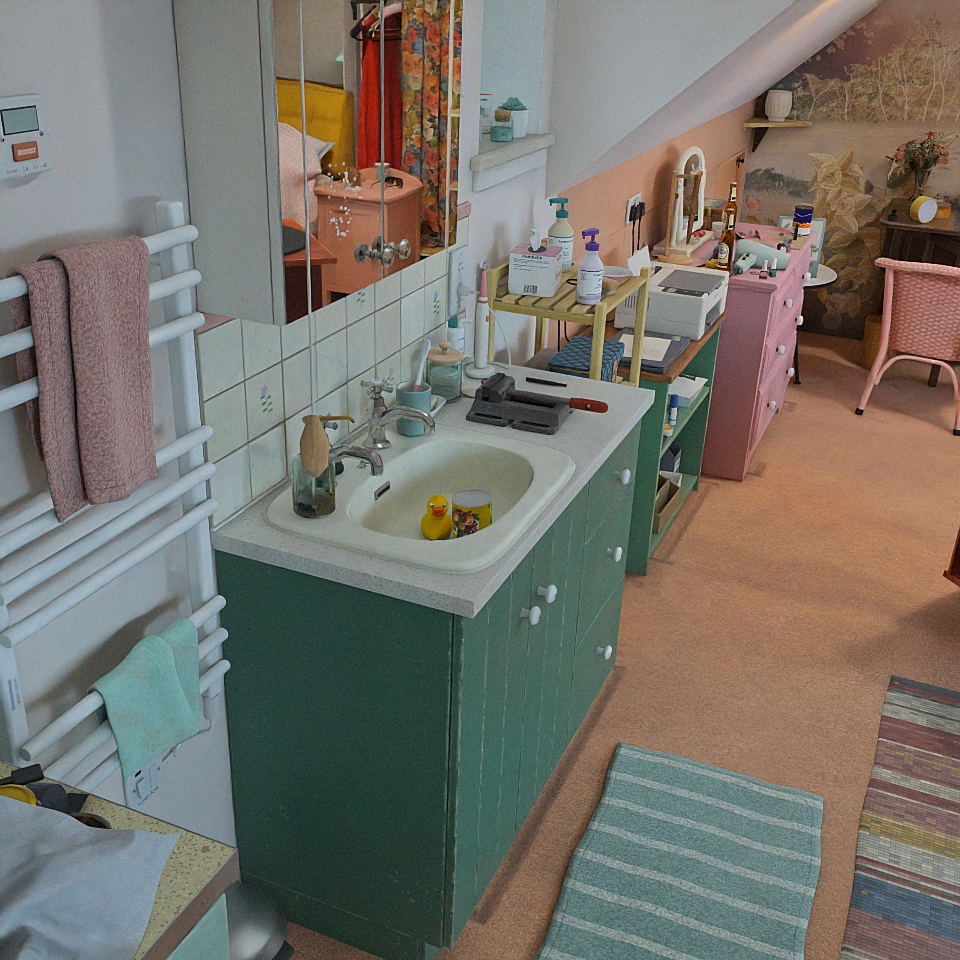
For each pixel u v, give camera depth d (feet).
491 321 9.029
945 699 9.792
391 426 7.501
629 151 11.317
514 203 9.391
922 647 10.555
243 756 6.824
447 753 6.120
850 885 7.784
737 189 18.792
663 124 11.036
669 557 11.958
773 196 18.909
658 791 8.541
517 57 9.386
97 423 4.532
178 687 5.451
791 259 13.703
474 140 8.375
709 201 15.266
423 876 6.584
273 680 6.455
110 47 4.742
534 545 6.619
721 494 13.434
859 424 15.677
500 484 7.317
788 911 7.501
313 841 6.866
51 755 5.333
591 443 7.484
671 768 8.774
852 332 19.253
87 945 3.487
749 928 7.369
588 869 7.769
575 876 7.706
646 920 7.400
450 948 6.745
